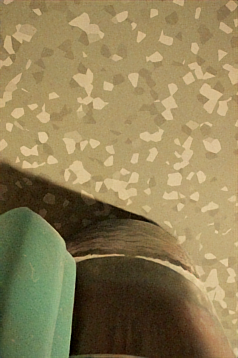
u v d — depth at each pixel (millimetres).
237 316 116
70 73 94
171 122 98
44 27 91
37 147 101
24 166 103
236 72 93
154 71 94
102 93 96
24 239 55
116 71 94
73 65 94
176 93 95
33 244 55
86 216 107
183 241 109
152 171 102
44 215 108
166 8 89
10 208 107
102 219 107
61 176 104
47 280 52
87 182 104
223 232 107
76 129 99
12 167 103
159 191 104
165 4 89
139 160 101
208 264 111
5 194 106
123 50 92
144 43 92
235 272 111
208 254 110
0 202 107
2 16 91
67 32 91
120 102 96
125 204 106
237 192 103
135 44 92
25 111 98
